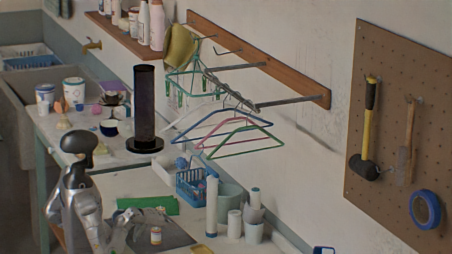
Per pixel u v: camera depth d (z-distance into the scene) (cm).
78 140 320.5
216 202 345.8
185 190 384.0
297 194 328.3
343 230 301.8
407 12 253.4
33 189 501.7
